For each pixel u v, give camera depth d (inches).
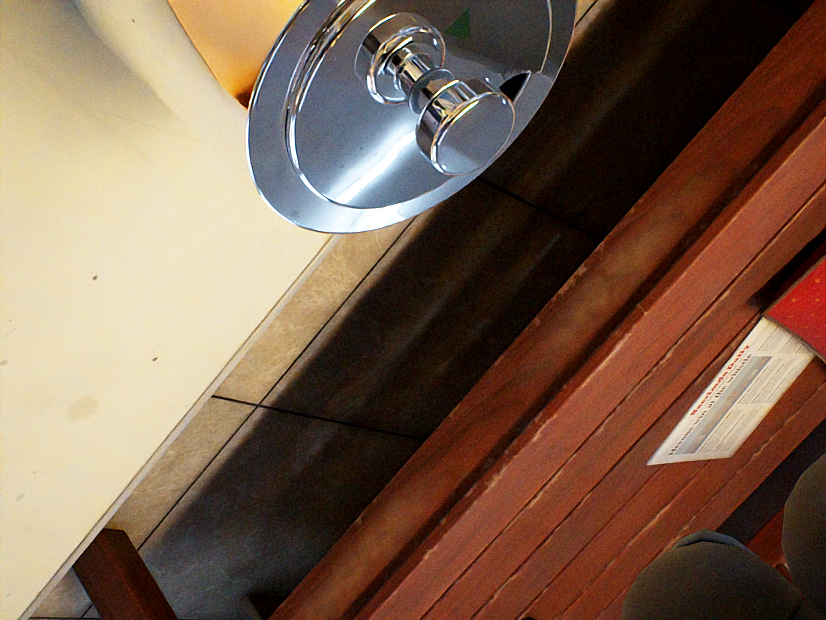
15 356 15.24
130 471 17.84
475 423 60.46
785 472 80.89
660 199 57.64
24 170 13.57
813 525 5.34
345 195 11.33
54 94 13.16
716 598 5.98
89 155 13.91
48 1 12.43
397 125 11.07
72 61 13.02
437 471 61.05
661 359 60.51
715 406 66.81
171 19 10.71
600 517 68.26
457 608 65.82
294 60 10.15
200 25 10.46
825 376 72.69
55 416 16.29
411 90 10.88
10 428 15.98
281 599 87.32
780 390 70.16
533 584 69.17
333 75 10.32
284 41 9.97
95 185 14.22
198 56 10.57
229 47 10.27
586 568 71.79
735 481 75.64
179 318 16.37
